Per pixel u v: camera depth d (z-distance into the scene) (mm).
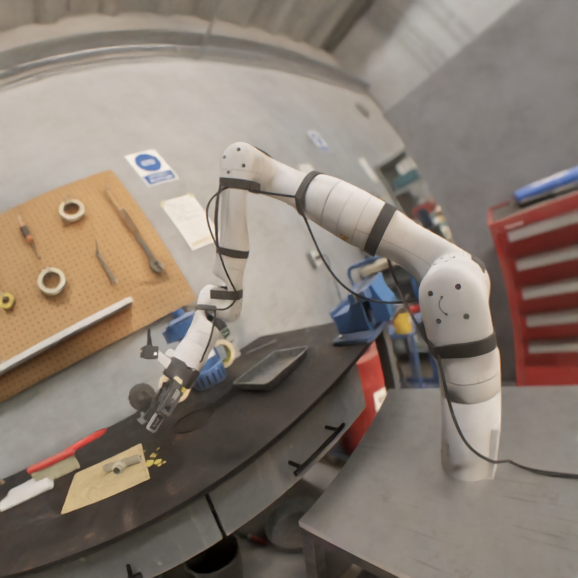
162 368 1068
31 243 998
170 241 1081
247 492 389
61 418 1042
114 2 957
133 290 1045
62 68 1032
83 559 371
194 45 1083
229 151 338
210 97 1134
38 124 1059
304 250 1133
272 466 393
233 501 387
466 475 108
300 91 1227
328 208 238
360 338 402
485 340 81
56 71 1074
